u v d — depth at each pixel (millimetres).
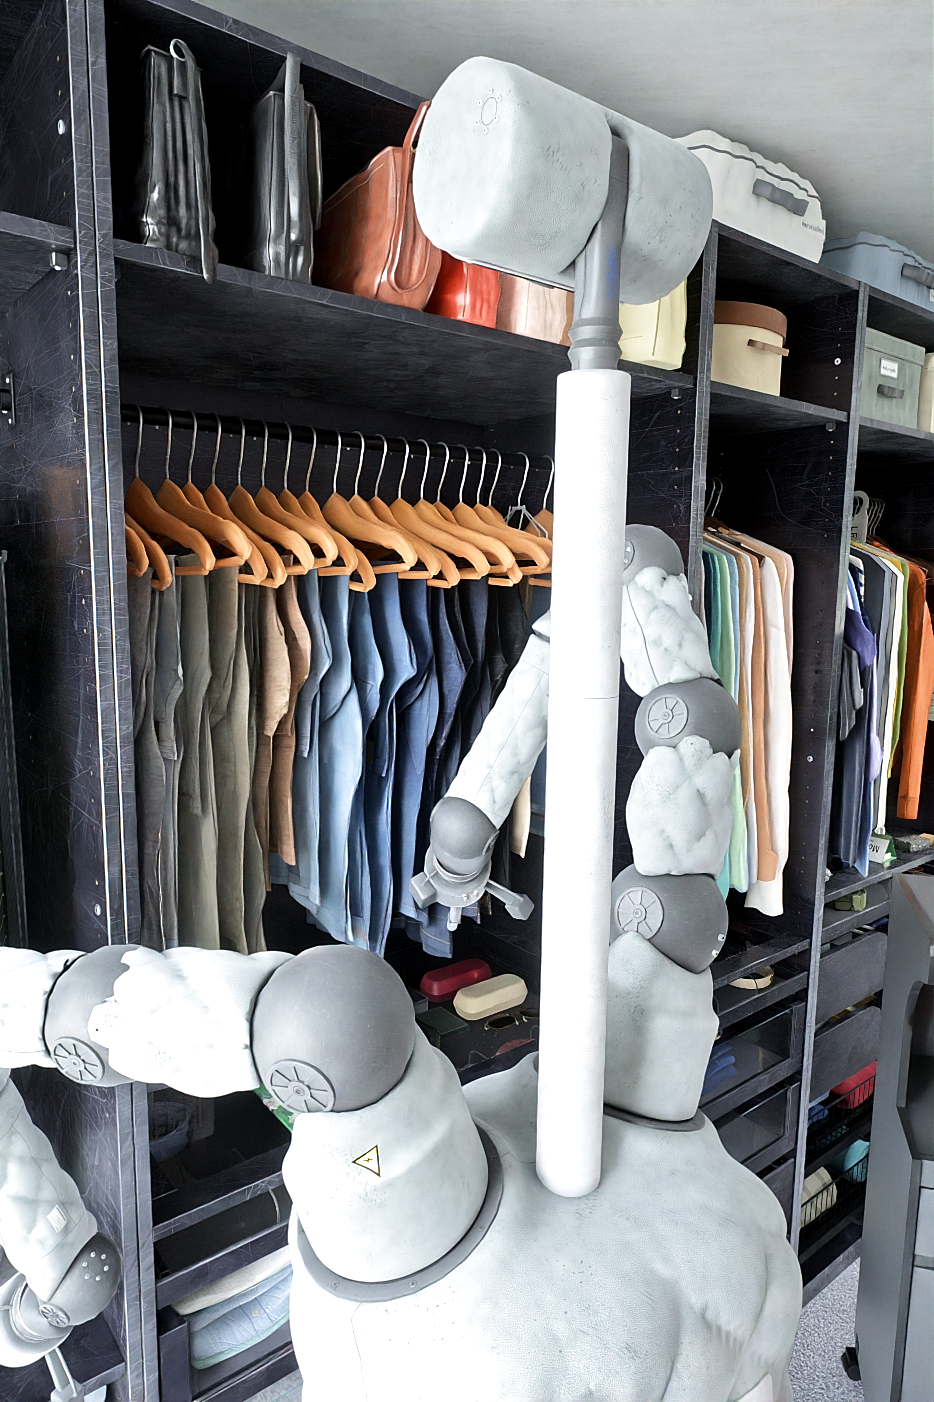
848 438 1849
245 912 1378
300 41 1451
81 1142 1182
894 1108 1764
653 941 816
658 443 1605
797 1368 2040
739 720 877
